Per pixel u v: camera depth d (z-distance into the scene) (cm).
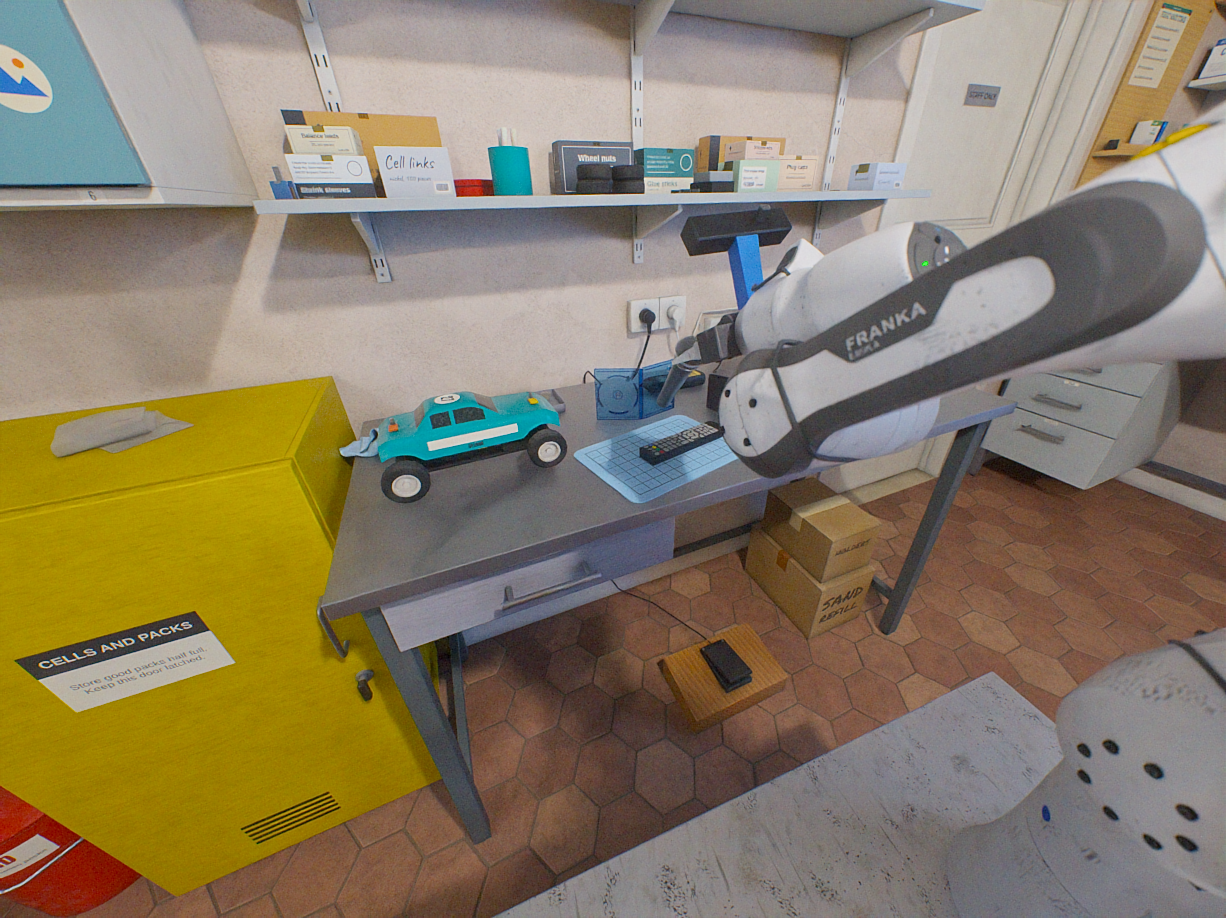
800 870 44.9
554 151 90.6
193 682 71.4
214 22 68.2
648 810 107.4
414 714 73.8
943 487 118.5
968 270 19.9
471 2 78.8
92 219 72.3
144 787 76.5
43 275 73.0
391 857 100.6
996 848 39.8
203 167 59.5
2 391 77.2
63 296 75.0
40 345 76.5
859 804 49.7
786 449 30.1
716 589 168.3
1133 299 15.9
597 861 99.3
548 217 99.8
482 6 79.6
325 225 84.7
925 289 21.5
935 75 135.5
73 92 41.2
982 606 158.6
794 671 138.4
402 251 91.6
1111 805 23.4
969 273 19.8
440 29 78.7
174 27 60.8
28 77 39.8
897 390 23.1
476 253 97.3
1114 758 23.0
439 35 79.0
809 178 101.4
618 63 91.9
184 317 82.5
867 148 125.1
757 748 119.0
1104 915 31.3
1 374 76.2
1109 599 160.1
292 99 75.3
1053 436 192.6
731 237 45.2
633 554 76.6
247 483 61.2
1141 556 178.7
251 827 91.0
